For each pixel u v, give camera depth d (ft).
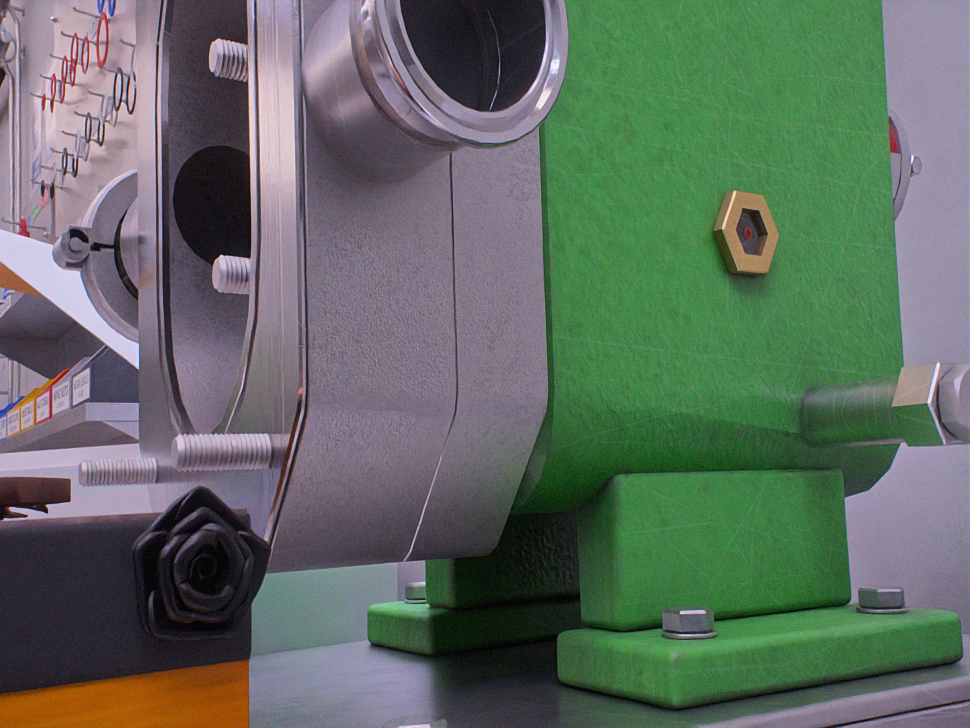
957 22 1.787
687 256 1.097
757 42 1.185
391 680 1.145
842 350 1.212
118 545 0.409
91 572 0.403
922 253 1.826
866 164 1.267
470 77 0.855
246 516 0.436
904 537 1.760
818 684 1.022
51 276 1.663
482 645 1.334
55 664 0.394
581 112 1.039
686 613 0.981
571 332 1.006
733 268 1.118
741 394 1.120
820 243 1.210
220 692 0.425
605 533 1.057
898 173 1.505
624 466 1.055
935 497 1.714
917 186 1.838
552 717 0.919
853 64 1.271
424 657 1.300
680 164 1.104
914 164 1.557
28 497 0.549
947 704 1.042
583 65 1.046
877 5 1.305
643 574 1.054
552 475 1.011
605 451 1.033
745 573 1.129
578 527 1.096
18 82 9.707
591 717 0.913
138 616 0.410
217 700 0.424
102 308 1.391
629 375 1.040
